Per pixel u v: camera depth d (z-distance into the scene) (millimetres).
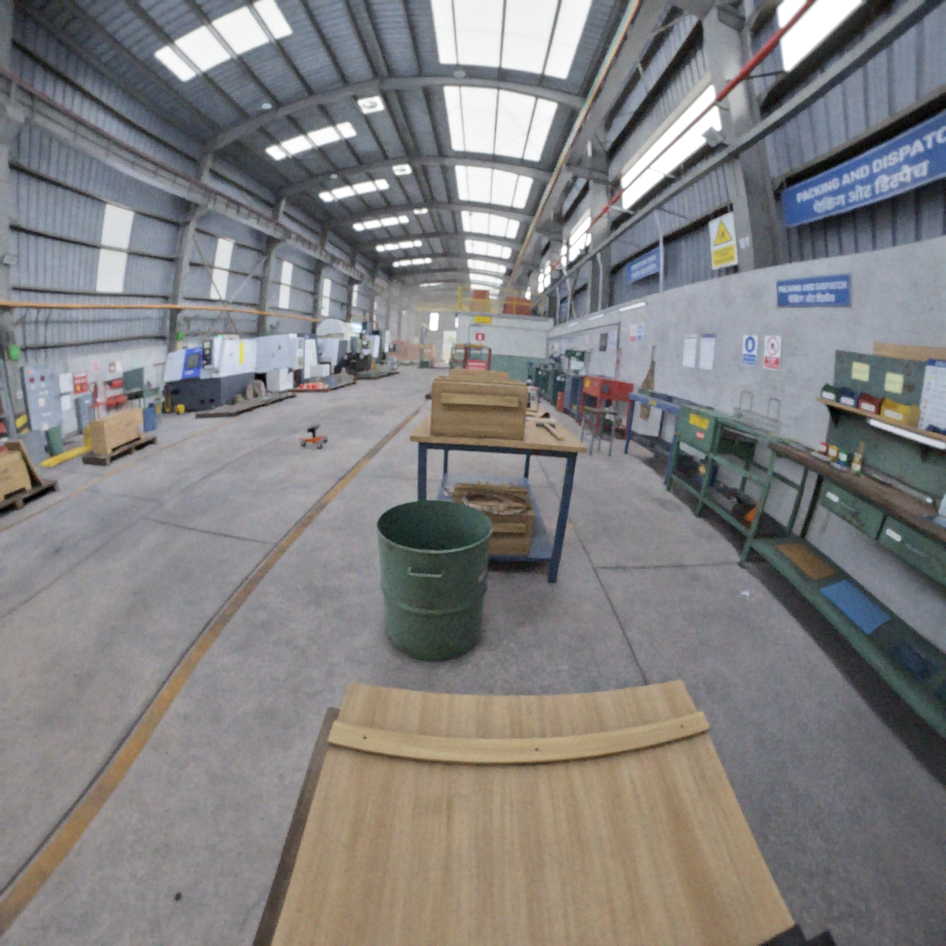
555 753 373
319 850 200
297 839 409
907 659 571
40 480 1646
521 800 310
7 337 1927
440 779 338
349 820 253
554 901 164
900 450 949
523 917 148
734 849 170
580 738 395
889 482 1030
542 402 9321
